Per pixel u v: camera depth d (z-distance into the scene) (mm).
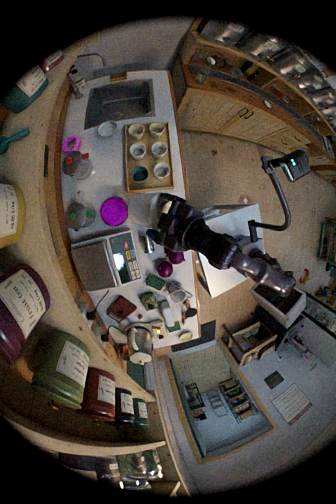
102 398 184
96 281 501
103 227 528
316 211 2214
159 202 313
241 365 1698
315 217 2252
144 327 715
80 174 399
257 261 253
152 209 300
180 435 716
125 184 499
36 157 102
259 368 1557
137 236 580
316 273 3050
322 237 2472
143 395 376
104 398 188
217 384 3563
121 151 444
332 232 2185
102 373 259
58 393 83
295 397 774
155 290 681
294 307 1370
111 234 498
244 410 2387
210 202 1529
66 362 150
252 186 1599
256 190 1632
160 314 735
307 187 1918
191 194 1447
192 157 1310
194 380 2895
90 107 299
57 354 149
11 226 97
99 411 142
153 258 629
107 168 454
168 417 973
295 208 1949
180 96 582
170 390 1474
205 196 1492
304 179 1836
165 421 771
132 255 559
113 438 149
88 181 447
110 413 157
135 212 320
